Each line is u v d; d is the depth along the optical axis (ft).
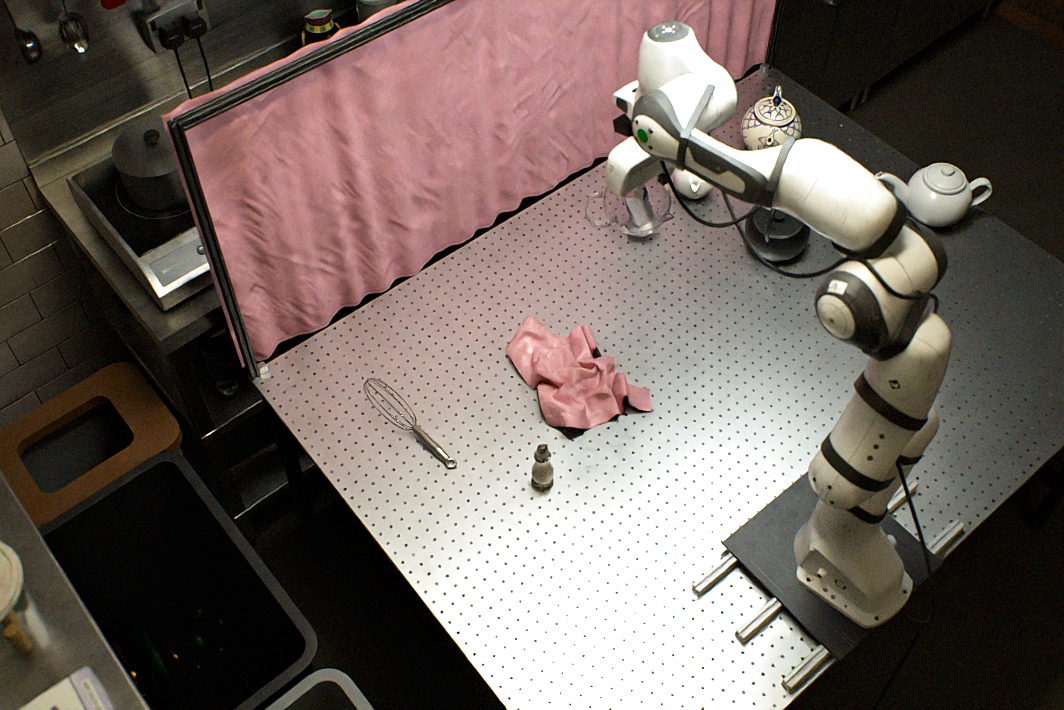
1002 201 12.382
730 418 7.455
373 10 8.975
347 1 9.339
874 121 13.247
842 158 5.084
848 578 6.364
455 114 7.613
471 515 7.010
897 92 13.579
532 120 8.195
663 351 7.817
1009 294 8.117
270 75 6.271
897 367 5.163
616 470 7.208
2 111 7.827
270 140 6.665
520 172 8.543
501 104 7.856
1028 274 8.238
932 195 8.283
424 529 6.951
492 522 6.977
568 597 6.681
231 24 8.686
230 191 6.725
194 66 8.679
